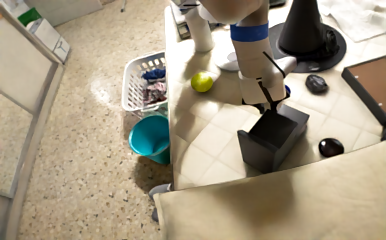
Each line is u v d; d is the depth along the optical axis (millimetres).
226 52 1049
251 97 546
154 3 2779
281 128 558
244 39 407
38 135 1917
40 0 2908
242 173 731
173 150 854
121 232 1283
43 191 1595
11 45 1853
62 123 1958
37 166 1752
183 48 1178
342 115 747
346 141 695
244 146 614
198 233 446
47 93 2134
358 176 417
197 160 798
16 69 1868
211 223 445
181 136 873
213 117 884
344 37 939
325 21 1024
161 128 1479
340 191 409
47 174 1677
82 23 3044
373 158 435
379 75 738
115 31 2630
